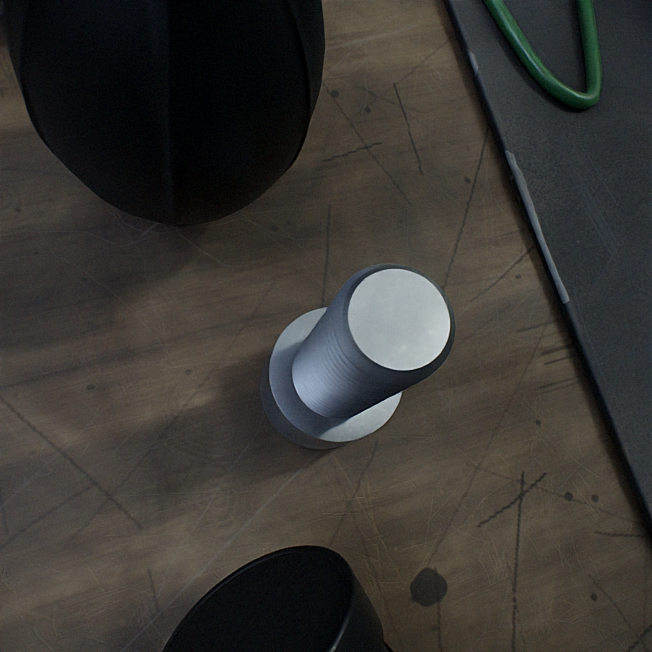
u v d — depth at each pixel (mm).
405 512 159
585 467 171
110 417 152
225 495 153
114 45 90
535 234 183
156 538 148
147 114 98
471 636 155
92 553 145
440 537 159
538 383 175
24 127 166
